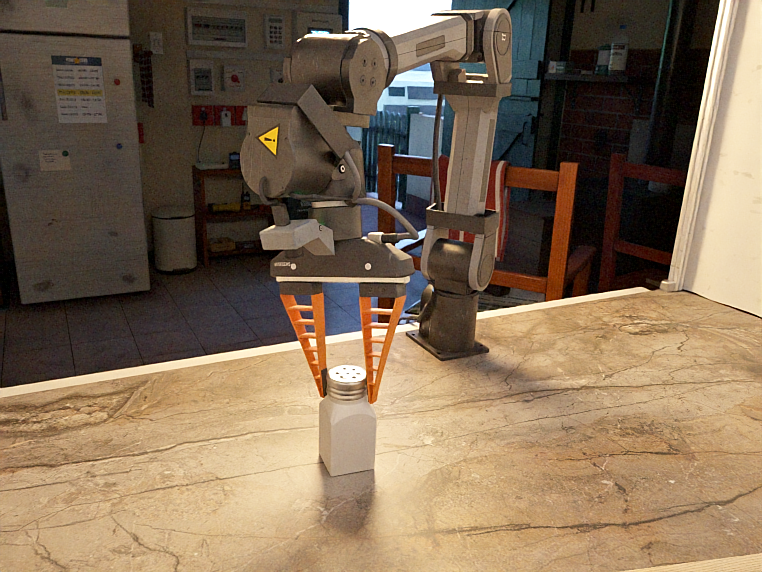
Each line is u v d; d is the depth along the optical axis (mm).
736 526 563
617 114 3627
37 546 509
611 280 2506
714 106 1090
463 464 637
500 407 749
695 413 753
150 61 3391
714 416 748
